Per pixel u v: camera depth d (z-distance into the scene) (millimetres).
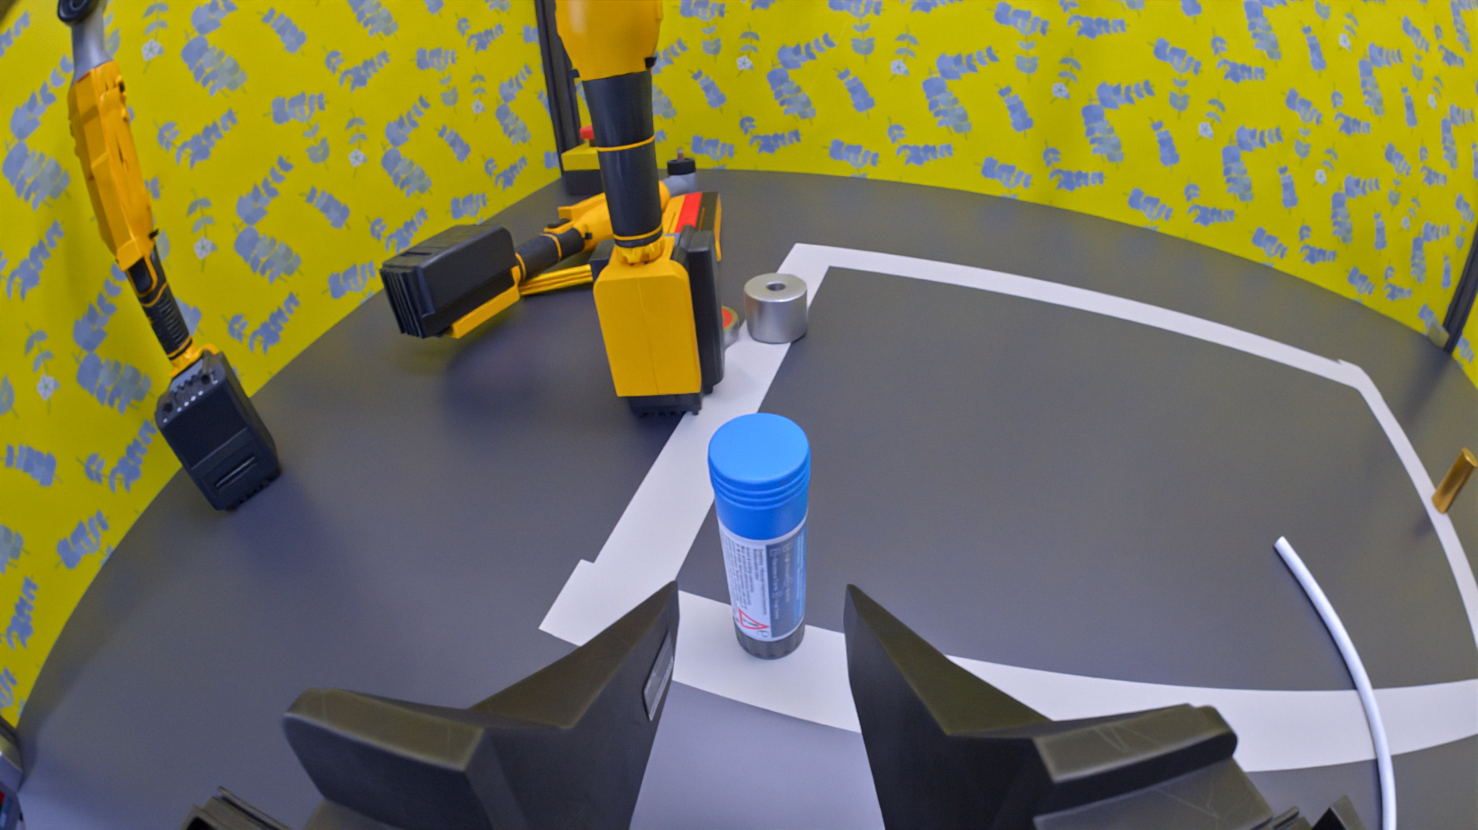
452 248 309
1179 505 227
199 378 208
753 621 173
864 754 161
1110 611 191
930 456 264
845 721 170
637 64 175
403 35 388
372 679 176
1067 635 186
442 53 444
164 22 149
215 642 175
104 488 201
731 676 185
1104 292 394
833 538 230
